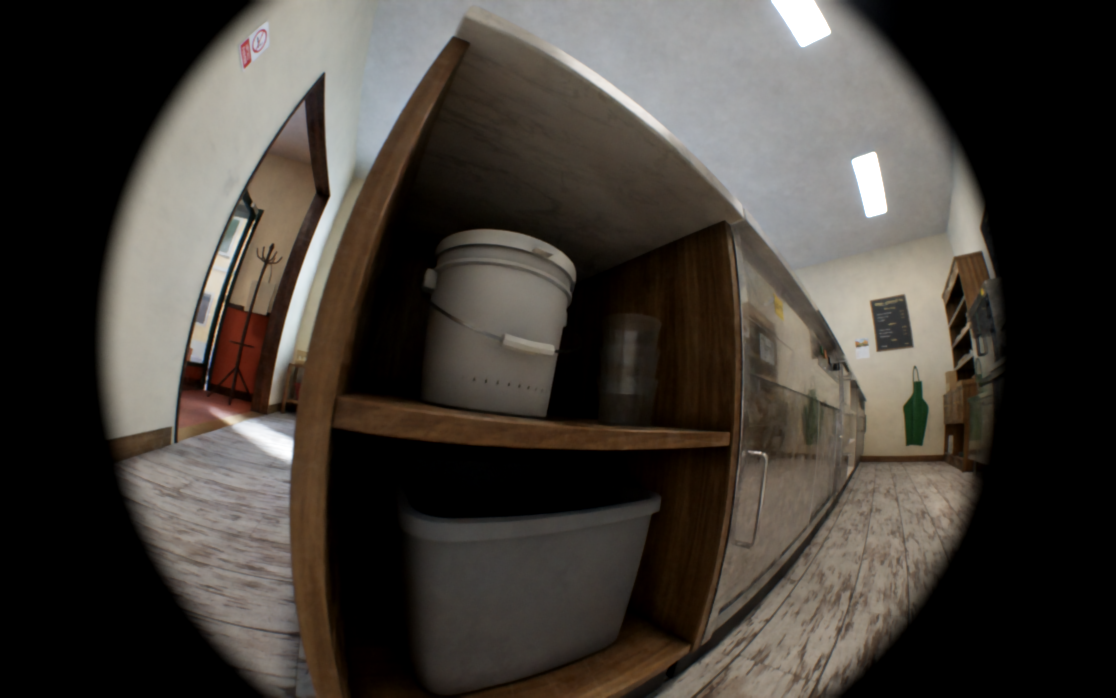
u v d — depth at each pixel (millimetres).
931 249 2283
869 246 3118
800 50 1247
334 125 1946
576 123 338
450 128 357
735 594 415
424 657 211
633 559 358
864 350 3182
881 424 2768
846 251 3438
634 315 628
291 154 2834
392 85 2121
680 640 338
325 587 129
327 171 2275
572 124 341
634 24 1506
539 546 285
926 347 2344
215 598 254
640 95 2149
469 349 305
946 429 1871
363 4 1115
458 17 1521
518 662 254
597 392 676
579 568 310
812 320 835
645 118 324
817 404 815
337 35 1117
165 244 581
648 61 1803
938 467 1610
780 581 647
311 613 117
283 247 2892
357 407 165
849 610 393
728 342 436
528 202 517
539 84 285
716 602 355
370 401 176
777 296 608
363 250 171
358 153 3007
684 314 520
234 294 2515
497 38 227
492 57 251
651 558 448
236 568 373
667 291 564
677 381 504
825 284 3847
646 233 565
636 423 561
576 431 250
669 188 431
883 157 1744
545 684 252
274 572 436
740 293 462
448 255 339
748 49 1436
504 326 313
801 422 668
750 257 532
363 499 589
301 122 2360
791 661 308
